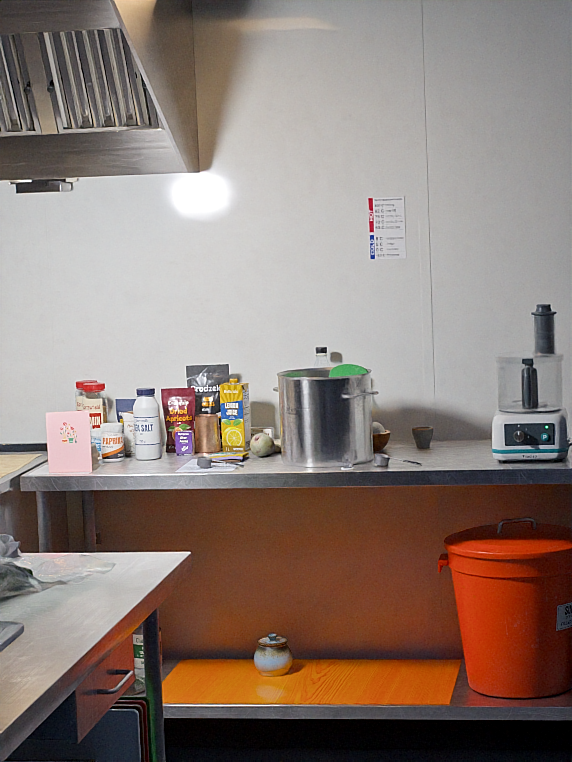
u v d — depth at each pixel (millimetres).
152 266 5997
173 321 6006
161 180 5961
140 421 5711
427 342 5881
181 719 6133
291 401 5462
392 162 5838
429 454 5612
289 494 6008
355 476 5355
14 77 5681
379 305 5894
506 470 5284
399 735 5866
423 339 5882
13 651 3435
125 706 4111
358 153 5852
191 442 5780
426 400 5902
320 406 5422
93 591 3914
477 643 5483
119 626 3645
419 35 5780
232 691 5659
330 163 5869
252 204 5923
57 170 5829
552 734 5811
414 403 5911
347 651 6035
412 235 5853
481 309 5844
